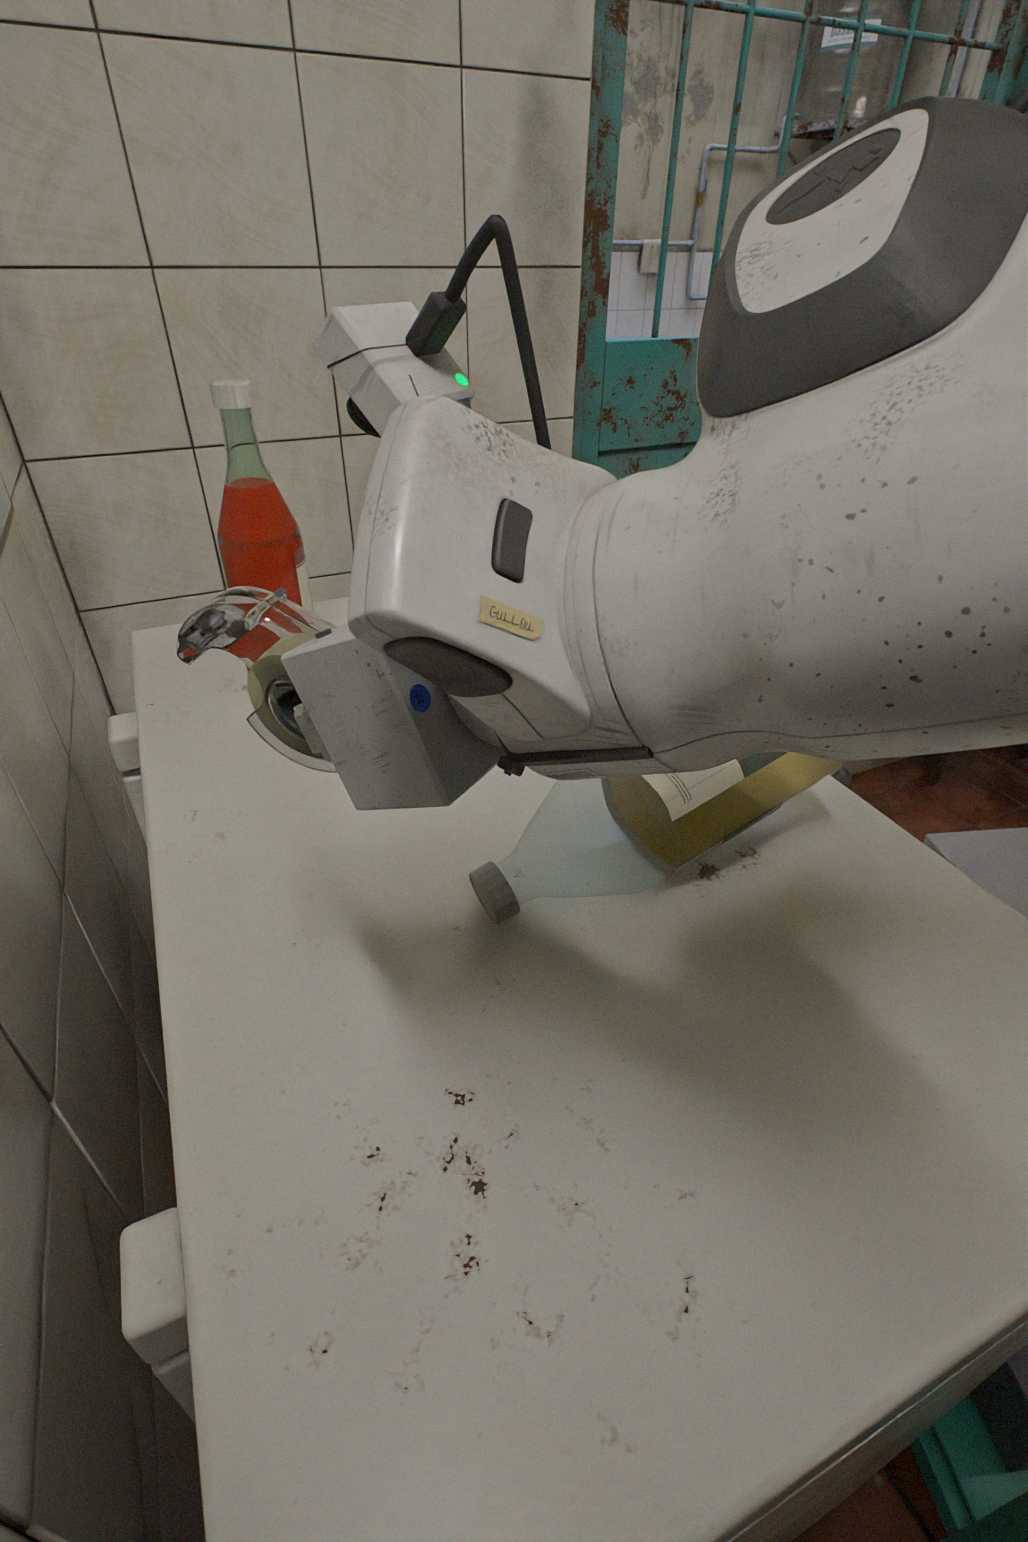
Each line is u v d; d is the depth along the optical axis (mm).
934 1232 331
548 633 189
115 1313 457
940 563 136
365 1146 360
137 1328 317
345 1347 295
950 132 163
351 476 1090
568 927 477
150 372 922
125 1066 641
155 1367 343
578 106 961
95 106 780
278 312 944
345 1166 353
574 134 976
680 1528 254
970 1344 299
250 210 878
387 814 570
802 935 474
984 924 483
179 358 926
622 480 201
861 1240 328
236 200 868
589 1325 301
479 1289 312
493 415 1129
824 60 4003
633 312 4632
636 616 179
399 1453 269
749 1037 412
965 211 156
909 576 140
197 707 699
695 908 492
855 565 145
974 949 465
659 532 179
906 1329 301
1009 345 141
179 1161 354
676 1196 343
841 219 170
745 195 4535
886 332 157
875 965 454
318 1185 345
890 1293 312
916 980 445
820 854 537
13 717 576
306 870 519
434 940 467
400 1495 260
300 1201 339
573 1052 403
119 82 778
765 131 4384
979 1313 306
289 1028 414
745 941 469
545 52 916
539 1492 261
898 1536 861
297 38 816
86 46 755
